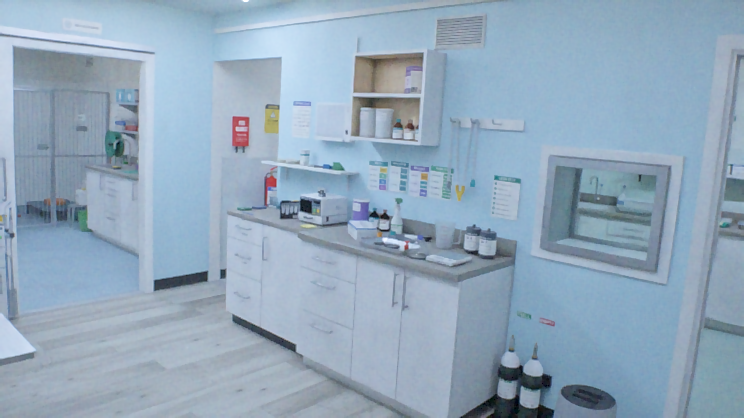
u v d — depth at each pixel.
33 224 7.381
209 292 5.034
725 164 2.426
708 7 2.383
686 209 2.506
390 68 3.636
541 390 3.061
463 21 3.244
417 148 3.540
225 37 4.905
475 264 2.910
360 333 3.202
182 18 4.791
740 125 4.993
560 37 2.858
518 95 3.043
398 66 3.589
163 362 3.551
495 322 3.052
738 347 4.367
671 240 2.544
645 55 2.581
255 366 3.591
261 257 3.939
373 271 3.101
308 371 3.570
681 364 2.545
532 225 3.039
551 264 2.977
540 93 2.955
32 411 2.842
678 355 2.551
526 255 3.075
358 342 3.218
